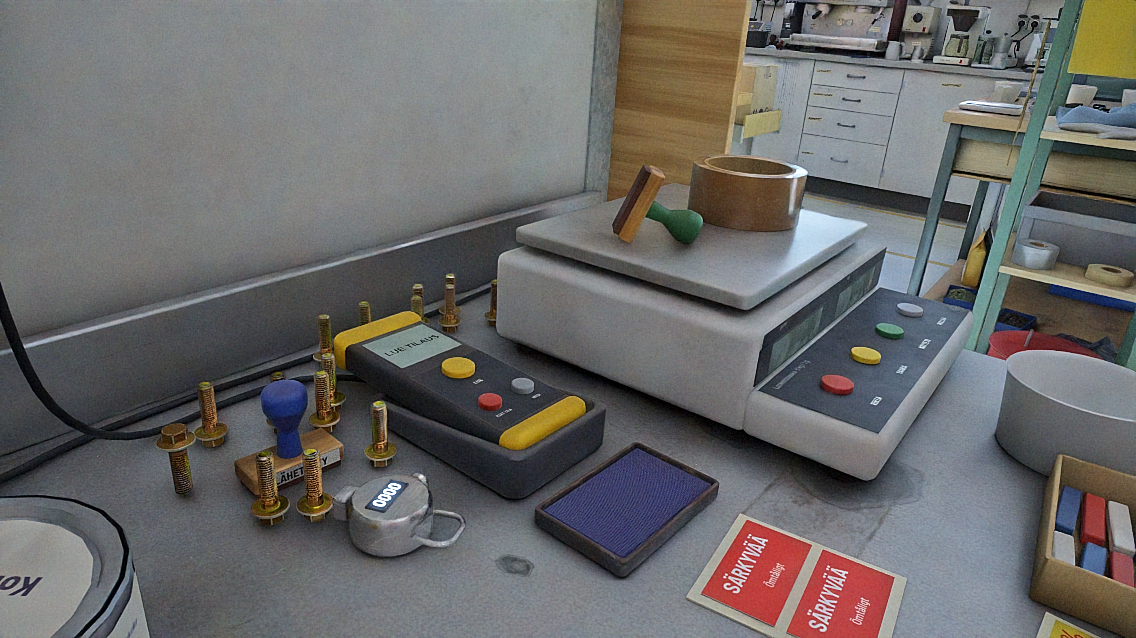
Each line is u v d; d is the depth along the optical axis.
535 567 0.409
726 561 0.418
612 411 0.570
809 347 0.585
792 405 0.499
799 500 0.480
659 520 0.437
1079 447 0.501
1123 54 1.516
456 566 0.406
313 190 0.632
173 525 0.422
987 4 4.776
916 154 4.715
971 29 4.576
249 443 0.502
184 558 0.399
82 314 0.513
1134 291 1.716
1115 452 0.494
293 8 0.571
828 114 4.975
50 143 0.469
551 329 0.609
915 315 0.659
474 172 0.782
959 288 2.764
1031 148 1.735
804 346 0.586
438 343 0.566
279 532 0.422
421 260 0.715
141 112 0.506
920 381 0.544
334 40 0.607
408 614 0.373
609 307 0.565
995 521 0.472
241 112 0.562
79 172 0.487
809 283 0.599
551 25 0.813
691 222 0.593
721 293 0.520
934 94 4.559
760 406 0.509
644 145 0.937
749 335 0.502
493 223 0.784
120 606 0.222
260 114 0.575
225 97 0.549
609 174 0.982
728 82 0.847
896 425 0.489
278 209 0.611
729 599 0.391
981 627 0.388
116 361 0.511
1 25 0.432
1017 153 2.236
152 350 0.529
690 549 0.430
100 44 0.475
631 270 0.562
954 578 0.421
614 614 0.381
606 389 0.602
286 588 0.384
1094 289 1.738
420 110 0.700
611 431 0.544
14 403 0.468
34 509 0.251
